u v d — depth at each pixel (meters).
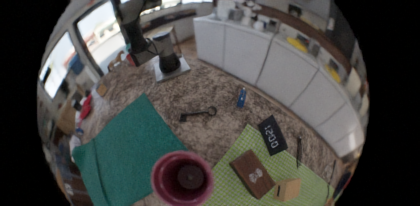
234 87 0.469
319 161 0.201
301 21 0.686
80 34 0.615
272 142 0.284
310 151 0.248
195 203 0.151
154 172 0.185
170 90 0.485
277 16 0.939
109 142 0.335
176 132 0.367
